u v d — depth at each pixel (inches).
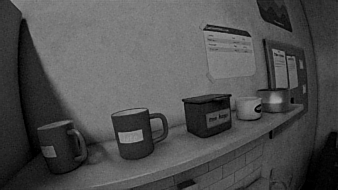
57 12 12.06
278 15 28.11
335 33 28.63
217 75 20.15
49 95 12.42
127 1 15.07
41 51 11.78
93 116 14.32
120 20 14.94
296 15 34.33
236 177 22.43
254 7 23.95
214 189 20.58
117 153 11.33
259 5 24.70
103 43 14.41
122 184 7.48
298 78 30.75
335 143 27.73
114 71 15.01
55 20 12.09
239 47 21.87
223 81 20.65
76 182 7.07
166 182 17.32
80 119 13.79
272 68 24.79
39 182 6.41
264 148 25.91
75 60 13.38
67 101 13.22
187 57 18.27
